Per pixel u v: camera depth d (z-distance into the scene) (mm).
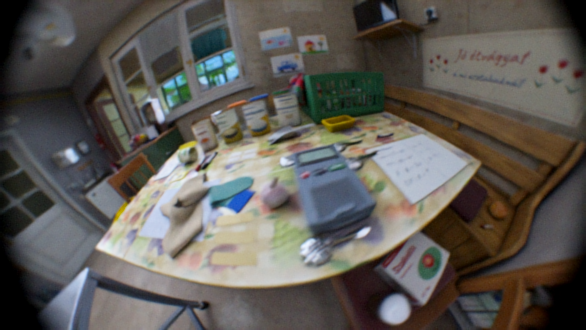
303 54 1083
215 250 173
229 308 390
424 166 238
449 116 471
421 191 188
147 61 691
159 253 143
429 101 602
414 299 118
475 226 185
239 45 953
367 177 274
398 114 969
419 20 391
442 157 237
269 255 168
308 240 176
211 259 156
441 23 277
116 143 1032
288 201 265
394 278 180
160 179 435
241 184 326
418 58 570
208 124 551
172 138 1052
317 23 922
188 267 134
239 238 197
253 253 171
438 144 286
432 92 577
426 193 179
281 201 239
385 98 1138
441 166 215
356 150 371
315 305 414
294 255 164
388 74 959
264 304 436
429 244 205
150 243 159
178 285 446
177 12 559
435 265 150
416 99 717
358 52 1115
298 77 597
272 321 343
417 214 158
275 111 1328
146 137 893
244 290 512
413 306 118
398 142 352
